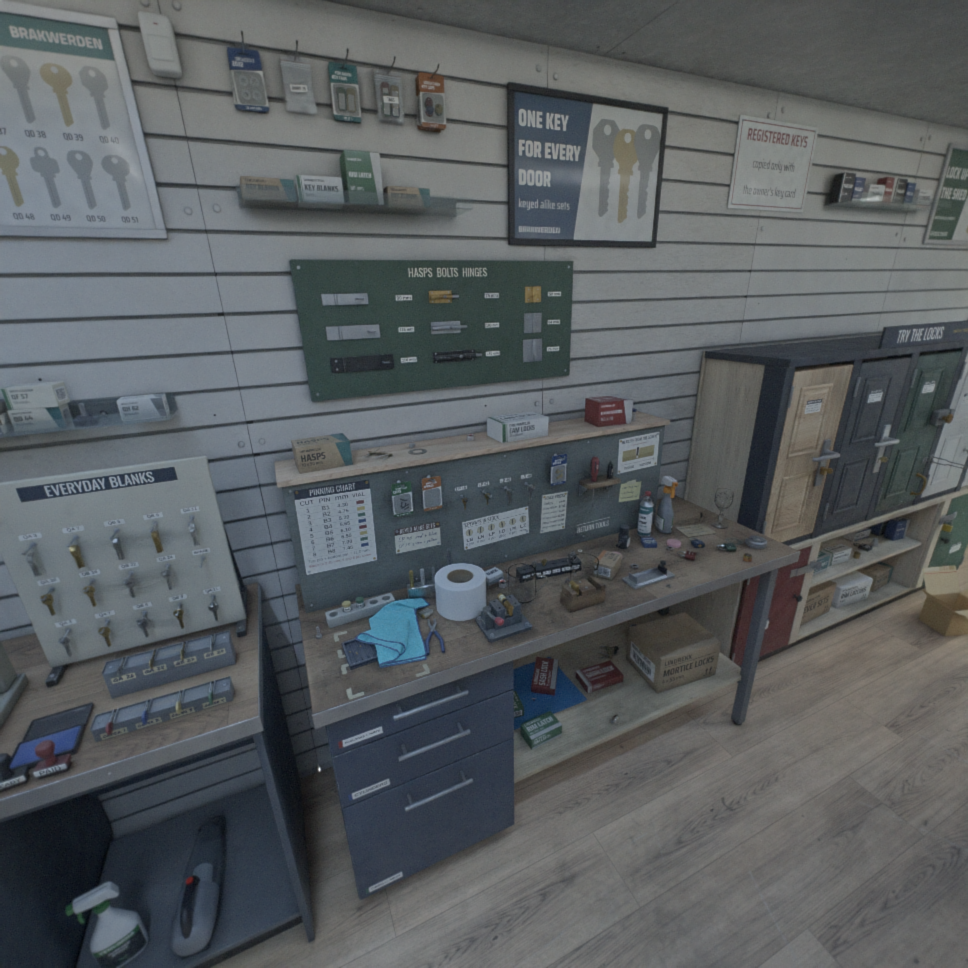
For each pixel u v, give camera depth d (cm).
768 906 144.8
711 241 187.6
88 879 142.2
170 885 145.4
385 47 125.4
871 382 195.2
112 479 110.8
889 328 188.3
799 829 165.2
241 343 133.2
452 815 145.8
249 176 114.7
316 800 179.6
